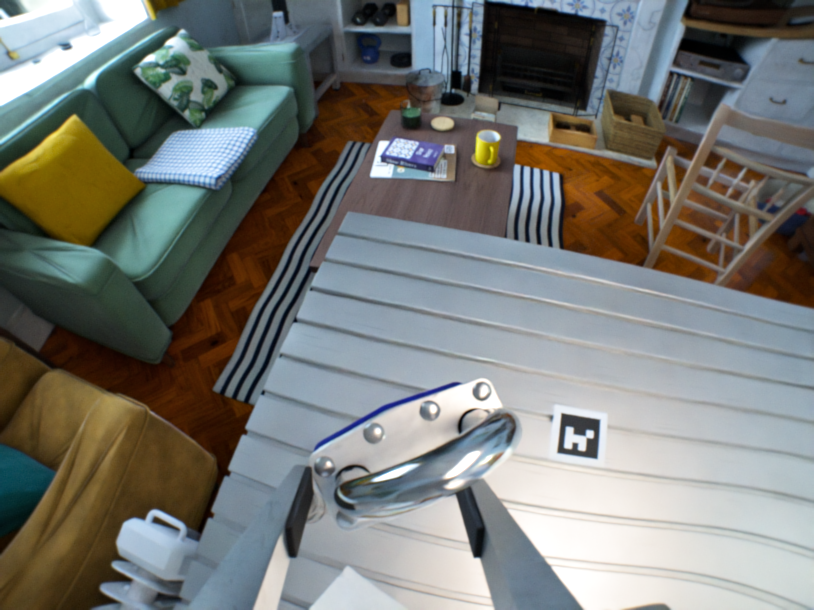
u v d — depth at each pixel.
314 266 1.188
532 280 0.629
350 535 0.431
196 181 1.406
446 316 0.605
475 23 2.137
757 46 1.757
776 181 1.851
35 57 1.509
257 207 1.987
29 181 1.069
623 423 0.491
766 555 0.373
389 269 0.652
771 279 1.624
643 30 1.829
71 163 1.170
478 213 1.288
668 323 0.573
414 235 0.690
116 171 1.318
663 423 0.484
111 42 1.554
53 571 0.569
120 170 1.338
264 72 1.843
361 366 0.557
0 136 1.228
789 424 0.459
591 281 0.631
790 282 1.608
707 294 0.600
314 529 0.435
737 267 1.351
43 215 1.105
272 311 1.613
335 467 0.126
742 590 0.365
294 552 0.093
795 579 0.361
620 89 2.162
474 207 1.304
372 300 0.624
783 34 1.615
